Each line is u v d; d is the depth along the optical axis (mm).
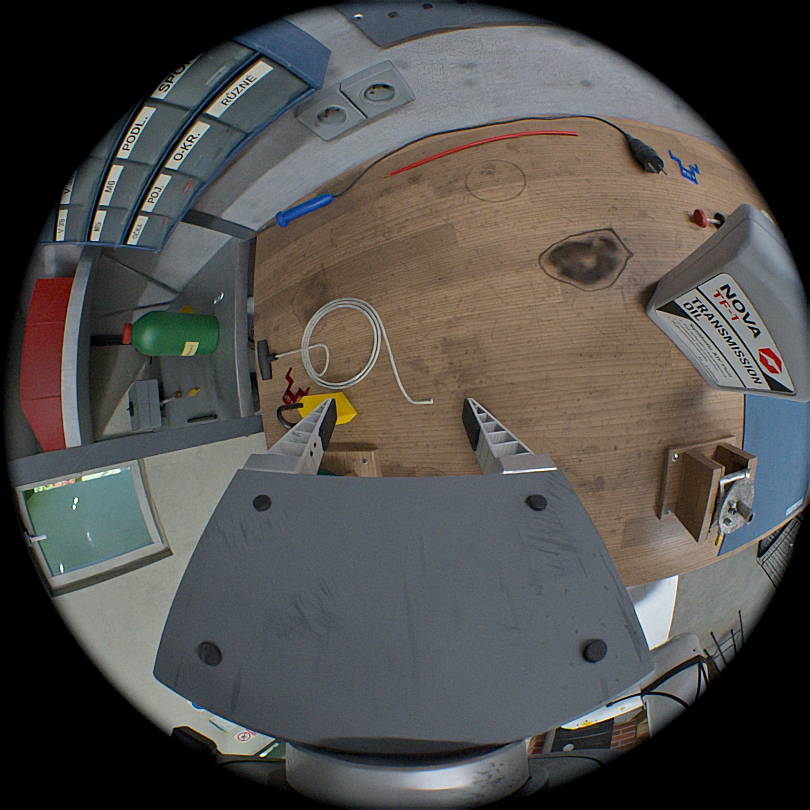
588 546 61
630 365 232
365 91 174
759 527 115
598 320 242
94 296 345
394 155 311
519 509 76
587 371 254
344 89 158
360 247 351
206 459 1087
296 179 354
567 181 224
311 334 400
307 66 79
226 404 478
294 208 356
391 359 344
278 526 68
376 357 353
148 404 611
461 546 65
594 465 258
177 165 120
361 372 364
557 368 268
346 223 357
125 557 566
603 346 243
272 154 270
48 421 148
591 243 230
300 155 295
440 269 309
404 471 356
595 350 248
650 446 227
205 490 1051
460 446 322
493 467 110
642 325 219
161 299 588
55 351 161
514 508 76
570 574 54
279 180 342
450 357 316
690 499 170
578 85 121
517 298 277
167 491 858
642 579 226
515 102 200
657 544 220
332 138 274
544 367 274
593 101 143
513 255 271
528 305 273
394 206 323
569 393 265
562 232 243
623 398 239
